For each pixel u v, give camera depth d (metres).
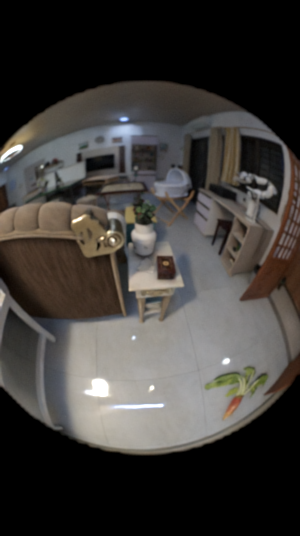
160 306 1.112
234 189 1.701
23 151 1.525
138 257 0.918
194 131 2.085
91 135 2.539
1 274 0.504
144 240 0.818
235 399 0.469
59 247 0.520
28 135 0.739
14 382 0.375
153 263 0.880
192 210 3.088
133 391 0.711
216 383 0.672
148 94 0.654
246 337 0.964
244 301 1.278
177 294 1.389
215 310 1.234
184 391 0.694
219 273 1.600
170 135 2.839
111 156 3.230
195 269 1.646
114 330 1.104
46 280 0.625
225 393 0.593
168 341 1.039
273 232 1.085
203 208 1.971
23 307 0.780
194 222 2.399
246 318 1.120
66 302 0.789
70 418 0.373
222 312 1.210
